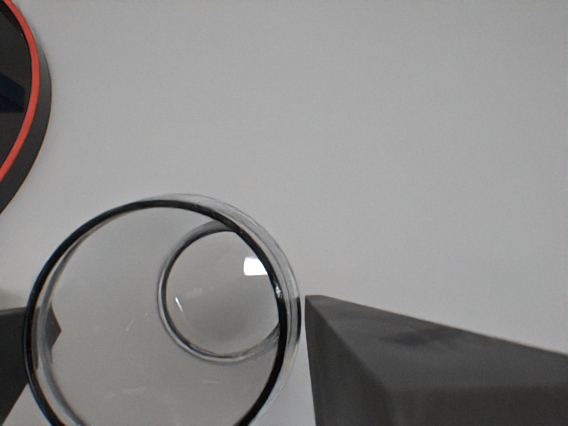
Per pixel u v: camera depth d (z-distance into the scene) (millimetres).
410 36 386
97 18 375
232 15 385
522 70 375
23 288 276
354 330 61
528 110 357
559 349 277
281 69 362
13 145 314
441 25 393
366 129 341
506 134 346
